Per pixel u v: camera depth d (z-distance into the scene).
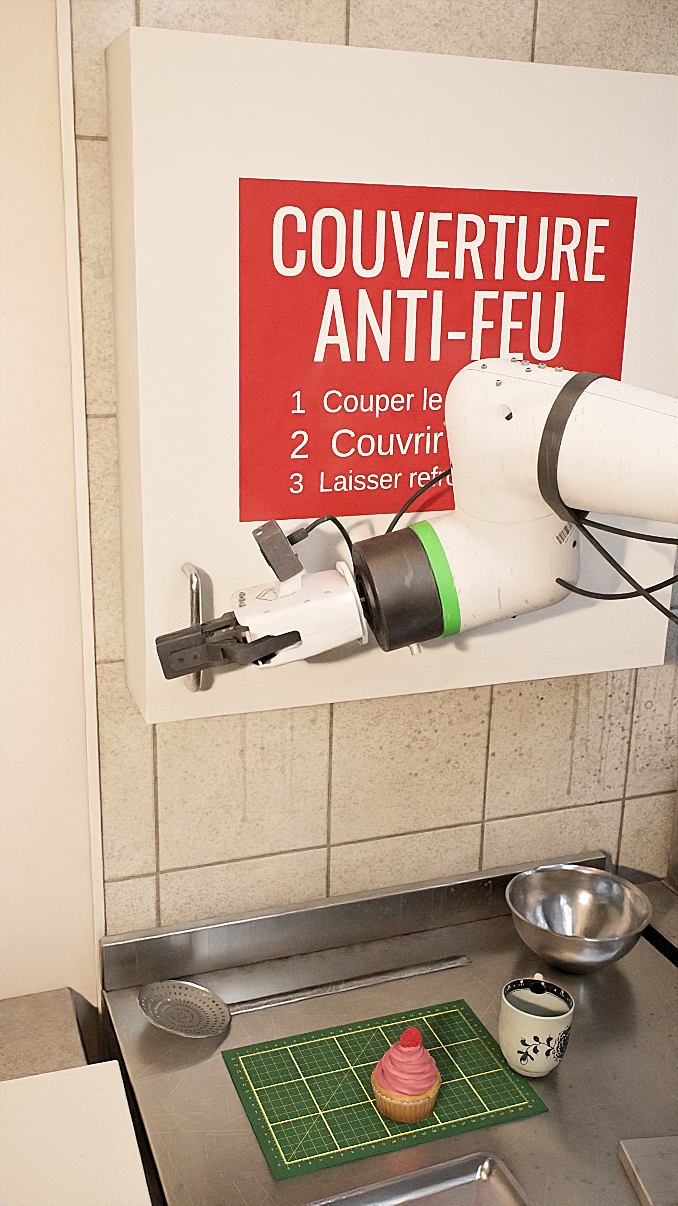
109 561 1.164
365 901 1.344
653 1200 0.973
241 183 0.994
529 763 1.416
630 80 1.093
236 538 1.081
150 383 1.014
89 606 1.163
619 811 1.487
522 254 1.103
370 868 1.376
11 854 1.213
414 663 1.185
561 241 1.113
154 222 0.978
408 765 1.355
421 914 1.378
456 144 1.051
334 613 0.965
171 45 0.945
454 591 0.976
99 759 1.218
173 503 1.051
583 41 1.188
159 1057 1.160
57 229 1.062
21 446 1.103
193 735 1.249
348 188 1.028
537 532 0.958
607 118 1.096
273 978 1.291
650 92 1.104
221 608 1.095
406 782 1.361
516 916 1.310
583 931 1.383
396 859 1.386
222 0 1.058
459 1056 1.168
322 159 1.013
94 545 1.154
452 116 1.043
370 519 1.124
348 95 1.006
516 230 1.094
